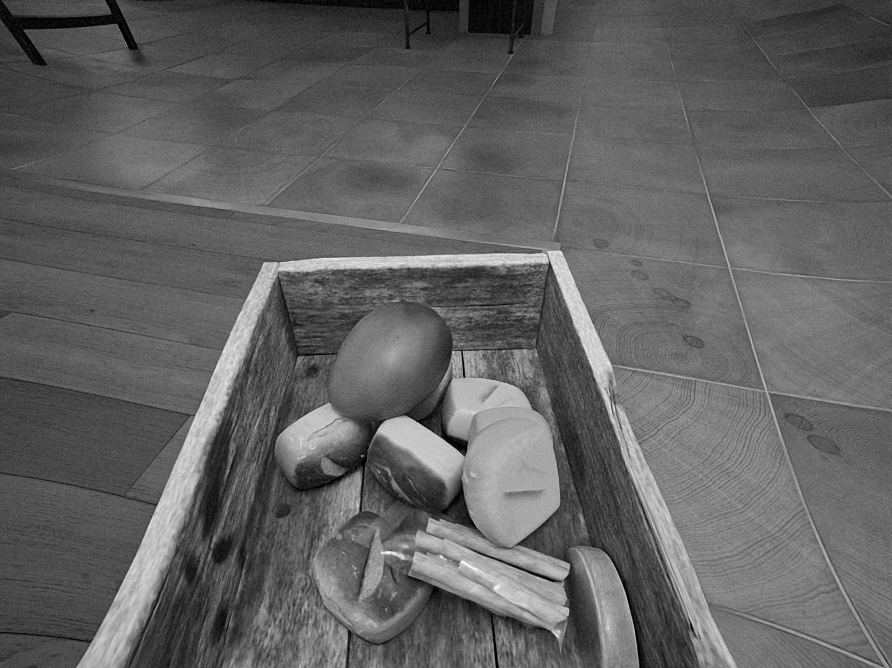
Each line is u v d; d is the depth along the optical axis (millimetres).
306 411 646
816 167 1243
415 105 1673
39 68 1880
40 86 1739
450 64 2081
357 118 1579
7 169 1252
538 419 513
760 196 1142
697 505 567
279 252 982
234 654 441
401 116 1590
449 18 2862
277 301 632
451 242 1007
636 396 690
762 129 1452
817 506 568
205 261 960
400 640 447
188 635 383
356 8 3129
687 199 1137
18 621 495
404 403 499
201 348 773
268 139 1446
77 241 1017
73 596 505
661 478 593
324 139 1443
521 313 688
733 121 1512
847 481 592
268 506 546
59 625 488
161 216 1097
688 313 827
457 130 1490
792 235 1010
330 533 522
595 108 1631
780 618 484
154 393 703
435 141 1424
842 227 1026
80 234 1039
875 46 1890
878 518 562
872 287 873
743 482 589
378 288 652
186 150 1386
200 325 814
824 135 1386
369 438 551
